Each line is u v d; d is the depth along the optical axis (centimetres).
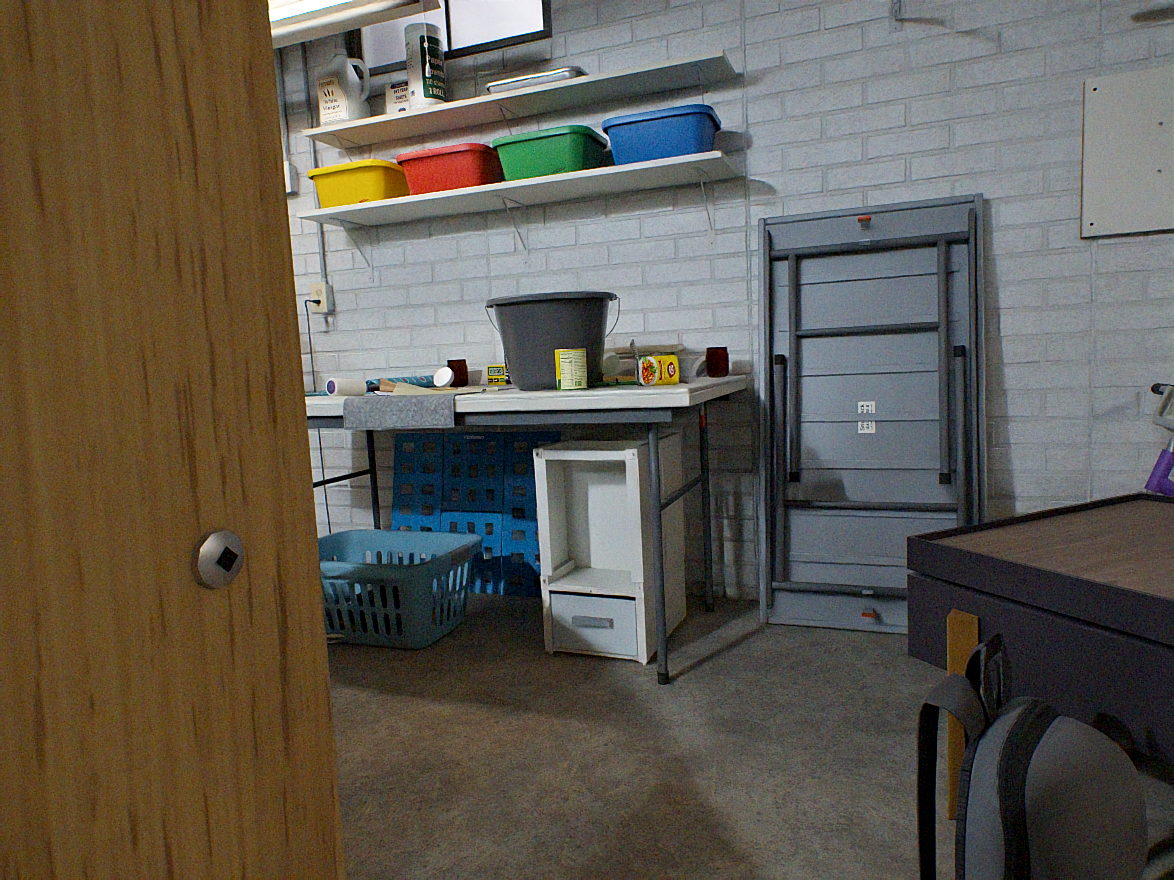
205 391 9.9
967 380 209.6
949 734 128.9
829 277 222.5
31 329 7.9
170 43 9.5
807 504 219.9
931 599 135.9
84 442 8.4
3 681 7.7
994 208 211.6
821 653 203.5
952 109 212.5
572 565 223.2
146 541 9.1
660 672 188.9
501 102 242.3
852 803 136.4
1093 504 161.0
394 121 255.8
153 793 9.2
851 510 218.5
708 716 171.4
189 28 9.8
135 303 9.0
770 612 226.9
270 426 11.0
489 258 269.1
